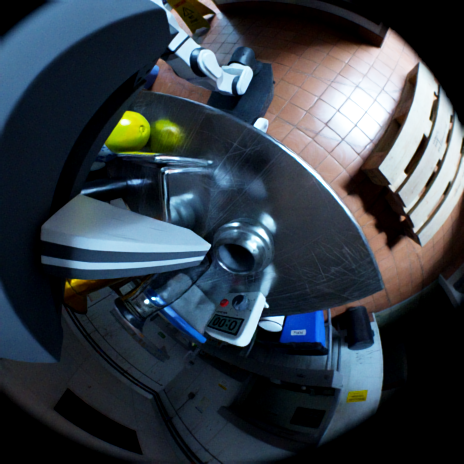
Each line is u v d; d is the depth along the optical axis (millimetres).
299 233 97
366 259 52
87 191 217
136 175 248
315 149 525
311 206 83
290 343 523
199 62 212
